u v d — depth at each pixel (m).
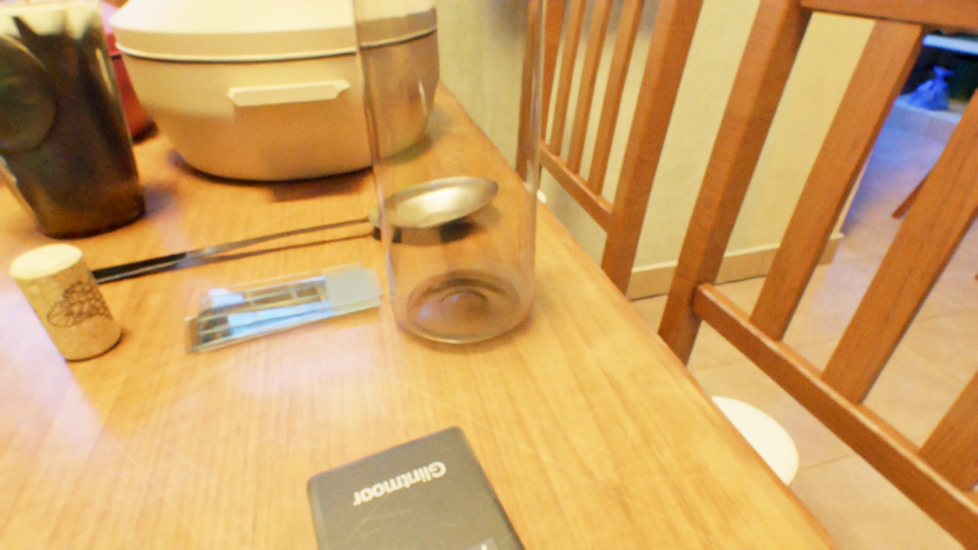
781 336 0.493
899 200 2.085
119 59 0.419
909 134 2.753
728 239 0.556
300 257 0.289
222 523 0.158
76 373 0.214
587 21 1.097
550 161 0.921
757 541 0.151
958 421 0.358
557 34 0.909
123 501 0.165
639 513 0.159
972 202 0.338
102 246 0.302
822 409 0.449
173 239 0.308
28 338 0.233
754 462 0.175
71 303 0.207
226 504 0.163
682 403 0.196
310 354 0.222
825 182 0.429
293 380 0.209
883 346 0.399
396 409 0.195
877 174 2.309
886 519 0.960
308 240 0.305
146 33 0.318
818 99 1.357
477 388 0.204
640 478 0.169
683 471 0.171
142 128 0.467
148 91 0.346
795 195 1.512
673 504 0.161
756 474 0.171
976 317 1.453
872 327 0.406
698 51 1.199
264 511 0.161
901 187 2.190
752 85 0.471
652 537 0.153
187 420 0.192
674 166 1.347
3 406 0.199
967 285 1.584
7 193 0.368
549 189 1.284
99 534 0.156
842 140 0.413
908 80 3.095
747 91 0.477
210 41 0.309
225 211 0.339
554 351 0.221
